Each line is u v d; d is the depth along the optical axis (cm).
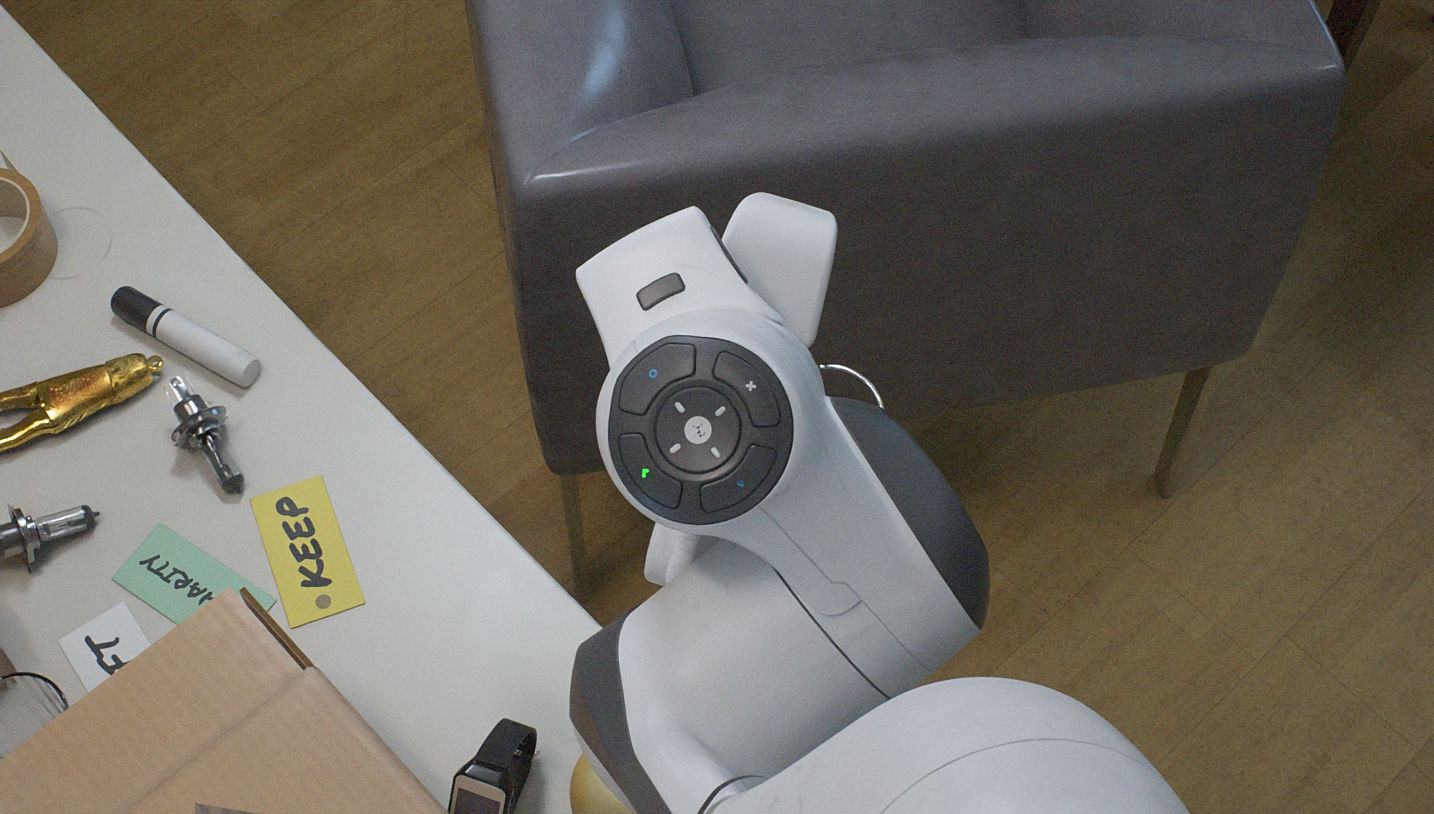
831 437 73.5
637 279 86.0
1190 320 179.9
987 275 166.6
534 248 152.9
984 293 168.8
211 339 135.7
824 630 75.0
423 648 125.6
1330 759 199.0
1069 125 153.1
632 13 164.2
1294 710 202.0
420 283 231.4
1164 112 153.9
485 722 122.9
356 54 251.0
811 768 59.0
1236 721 201.5
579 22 158.9
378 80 248.6
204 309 139.8
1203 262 171.6
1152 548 212.6
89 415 134.2
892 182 154.2
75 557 129.0
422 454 133.4
